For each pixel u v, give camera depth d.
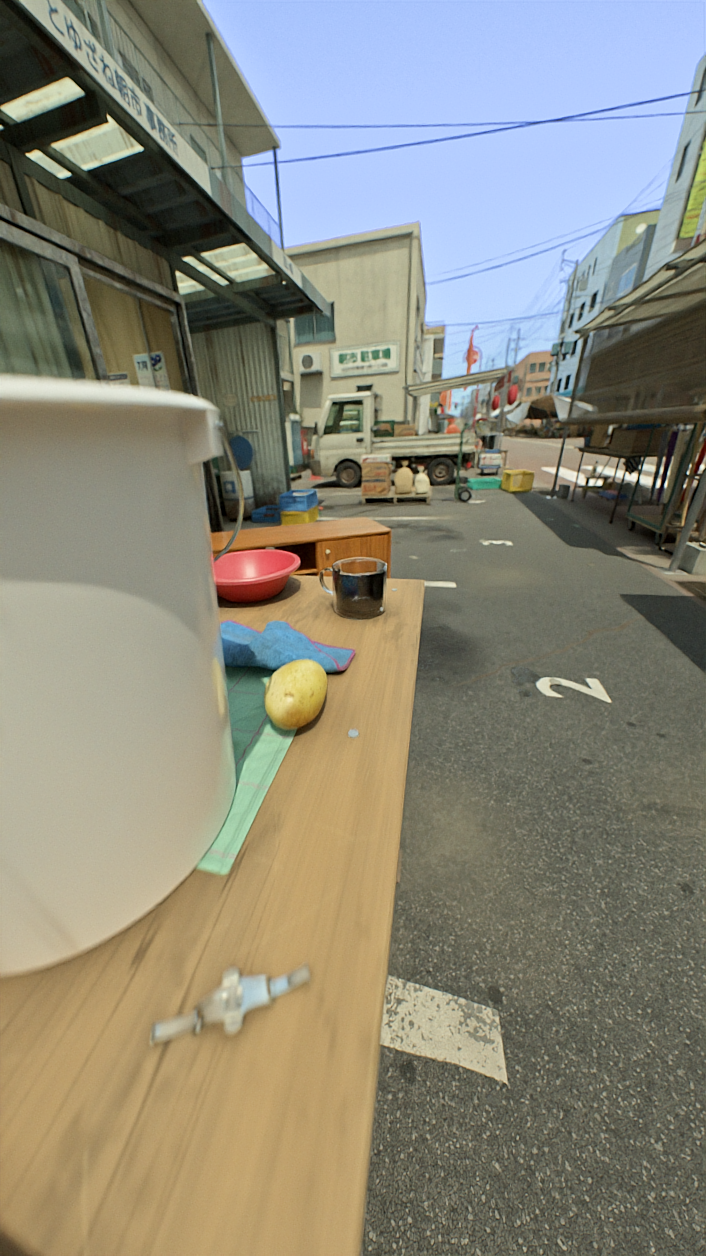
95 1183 0.144
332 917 0.220
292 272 3.730
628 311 4.144
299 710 0.335
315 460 8.214
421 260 14.019
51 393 0.106
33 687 0.137
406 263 12.611
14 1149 0.152
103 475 0.134
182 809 0.220
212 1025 0.182
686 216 20.013
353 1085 0.162
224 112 10.644
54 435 0.118
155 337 3.171
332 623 0.563
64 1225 0.137
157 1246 0.132
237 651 0.423
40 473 0.118
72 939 0.200
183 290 4.012
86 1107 0.161
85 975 0.202
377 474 5.969
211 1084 0.165
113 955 0.209
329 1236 0.132
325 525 2.181
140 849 0.202
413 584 0.687
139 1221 0.137
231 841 0.264
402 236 12.316
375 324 13.556
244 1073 0.167
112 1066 0.171
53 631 0.135
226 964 0.203
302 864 0.248
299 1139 0.151
